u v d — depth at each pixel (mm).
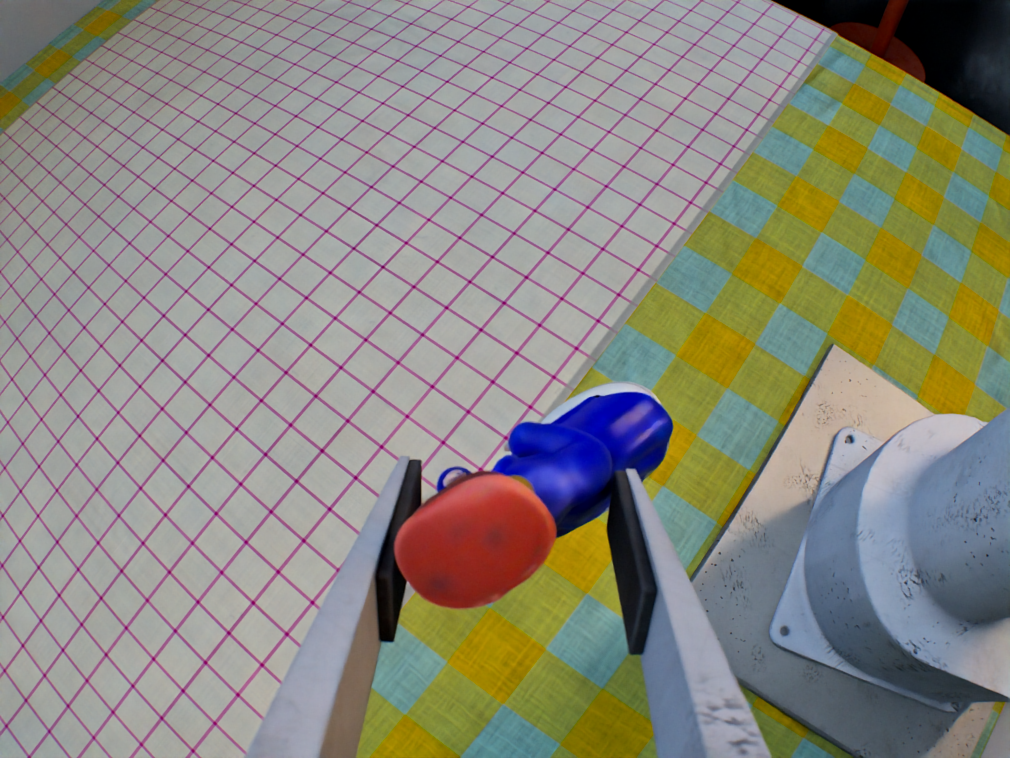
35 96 558
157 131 509
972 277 415
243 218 460
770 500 354
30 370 423
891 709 303
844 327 403
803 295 414
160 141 503
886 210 439
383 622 88
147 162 494
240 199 468
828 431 367
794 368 394
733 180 452
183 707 331
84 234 469
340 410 398
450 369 404
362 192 462
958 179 451
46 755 318
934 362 391
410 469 111
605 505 121
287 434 393
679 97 486
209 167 484
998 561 197
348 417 396
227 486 382
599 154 465
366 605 80
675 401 390
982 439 217
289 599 355
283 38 545
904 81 497
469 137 477
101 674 338
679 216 440
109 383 414
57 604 356
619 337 408
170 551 368
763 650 323
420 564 85
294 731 58
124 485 385
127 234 464
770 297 414
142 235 463
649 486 371
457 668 338
